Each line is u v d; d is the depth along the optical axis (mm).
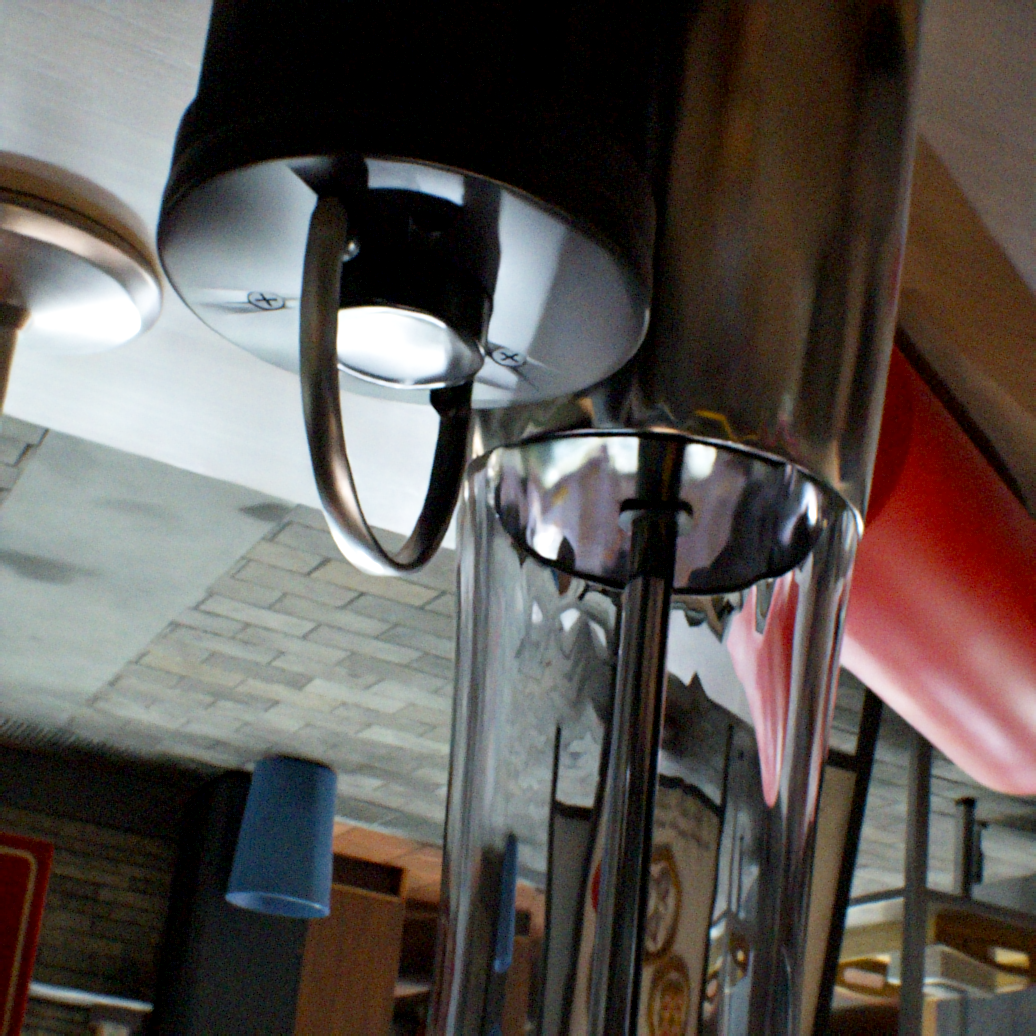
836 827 3028
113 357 487
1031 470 477
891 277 246
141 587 3273
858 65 242
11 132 393
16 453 2783
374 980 5086
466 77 163
